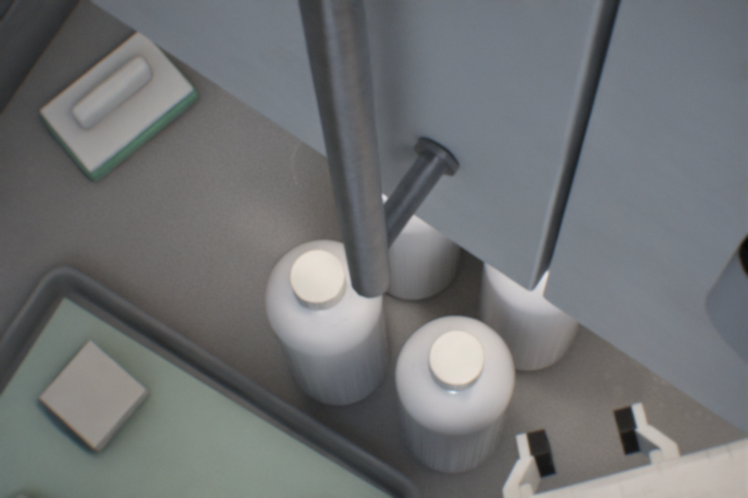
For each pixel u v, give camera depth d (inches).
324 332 32.57
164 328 39.00
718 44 10.33
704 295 14.82
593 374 39.08
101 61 41.01
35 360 39.43
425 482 38.44
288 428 38.85
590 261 16.17
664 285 15.32
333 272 31.83
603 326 17.94
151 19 18.69
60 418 39.00
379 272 15.81
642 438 29.40
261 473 38.47
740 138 11.36
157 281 40.08
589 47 11.63
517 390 39.02
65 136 40.43
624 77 11.75
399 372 32.67
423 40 13.63
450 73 13.92
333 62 10.53
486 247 18.04
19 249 40.43
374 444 38.75
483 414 32.22
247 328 39.67
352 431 38.85
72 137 40.42
